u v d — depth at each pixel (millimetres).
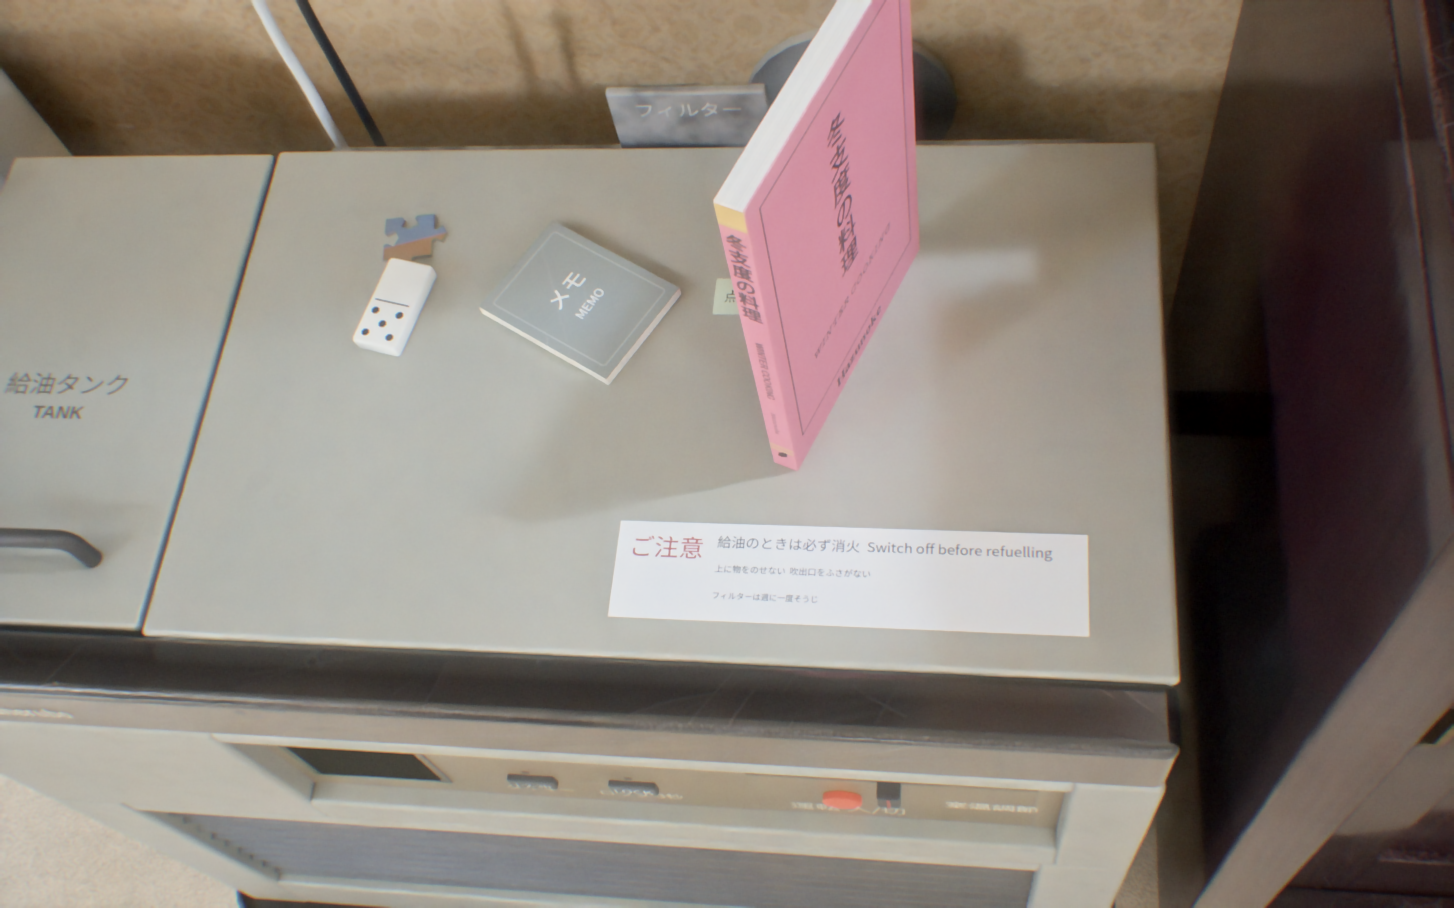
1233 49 808
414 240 745
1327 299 577
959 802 719
